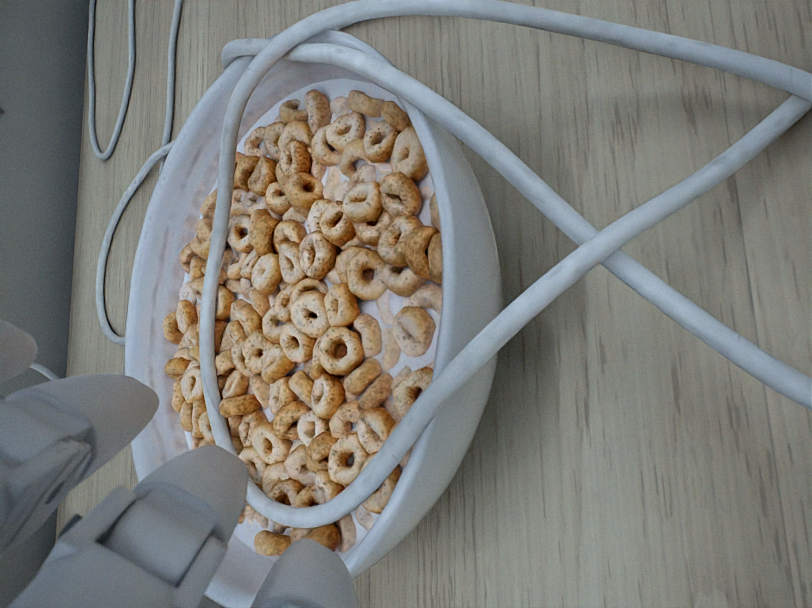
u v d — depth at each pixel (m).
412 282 0.151
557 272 0.116
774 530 0.133
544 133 0.186
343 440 0.159
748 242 0.143
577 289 0.173
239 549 0.192
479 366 0.116
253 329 0.194
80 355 0.446
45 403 0.077
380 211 0.161
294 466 0.173
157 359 0.237
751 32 0.148
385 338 0.157
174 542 0.064
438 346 0.124
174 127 0.374
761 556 0.135
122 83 0.445
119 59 0.454
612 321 0.164
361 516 0.156
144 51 0.421
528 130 0.190
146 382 0.232
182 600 0.057
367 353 0.162
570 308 0.173
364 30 0.253
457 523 0.193
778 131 0.132
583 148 0.176
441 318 0.125
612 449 0.161
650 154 0.162
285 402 0.180
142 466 0.215
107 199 0.441
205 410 0.211
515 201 0.191
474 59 0.209
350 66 0.144
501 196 0.195
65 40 0.519
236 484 0.087
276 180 0.200
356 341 0.162
